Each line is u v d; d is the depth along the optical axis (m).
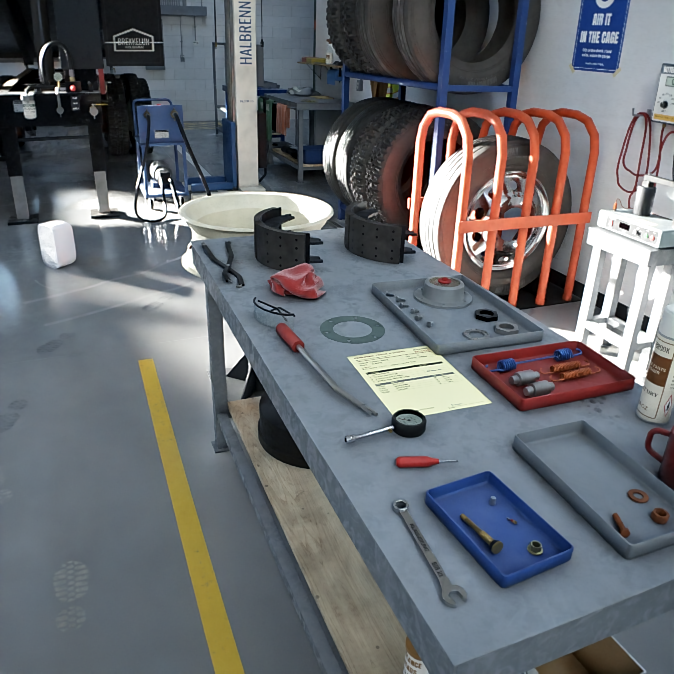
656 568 0.873
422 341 1.528
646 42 3.450
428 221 3.841
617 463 1.094
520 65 4.117
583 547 0.910
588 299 3.390
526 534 0.929
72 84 5.189
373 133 4.757
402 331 1.581
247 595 1.894
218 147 9.624
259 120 6.378
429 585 0.840
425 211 3.869
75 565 1.973
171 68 12.079
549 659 0.821
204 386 3.031
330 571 1.735
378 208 4.713
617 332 3.750
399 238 2.018
